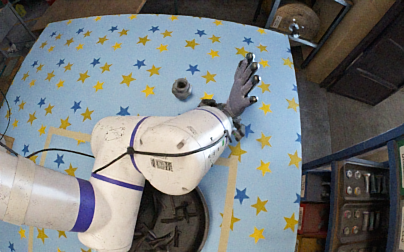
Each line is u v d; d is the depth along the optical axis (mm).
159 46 646
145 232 419
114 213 251
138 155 245
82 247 417
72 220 194
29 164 168
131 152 243
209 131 264
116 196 258
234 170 513
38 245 397
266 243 449
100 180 259
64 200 188
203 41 662
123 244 253
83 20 707
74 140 518
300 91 1635
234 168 515
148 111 559
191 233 450
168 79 599
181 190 231
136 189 286
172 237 444
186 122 247
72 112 549
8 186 127
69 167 490
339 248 489
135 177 285
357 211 551
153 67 613
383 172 618
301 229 778
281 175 513
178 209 454
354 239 505
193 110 312
